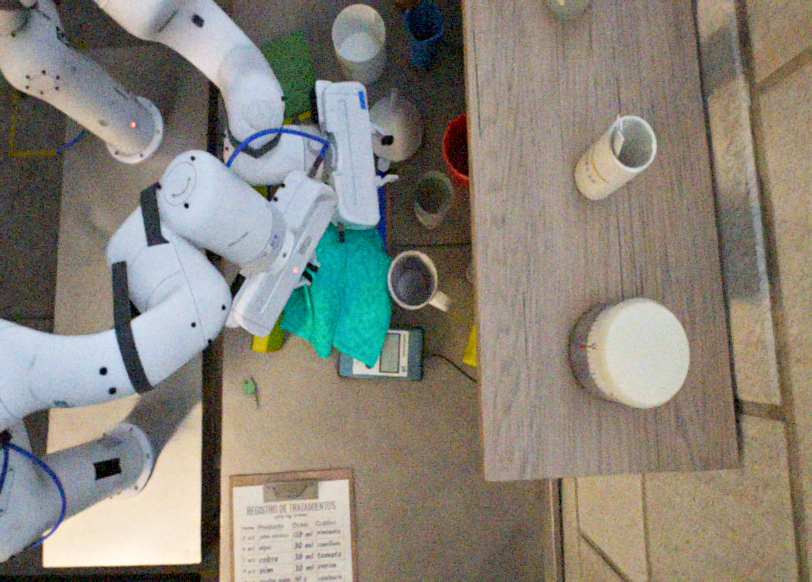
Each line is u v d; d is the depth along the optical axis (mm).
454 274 827
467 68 364
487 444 328
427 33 847
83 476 674
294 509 774
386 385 804
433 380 805
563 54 363
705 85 364
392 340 780
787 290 290
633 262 344
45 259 1709
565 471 326
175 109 920
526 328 338
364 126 695
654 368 274
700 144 355
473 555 773
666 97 360
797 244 282
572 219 347
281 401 799
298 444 791
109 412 851
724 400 333
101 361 347
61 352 335
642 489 484
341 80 867
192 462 842
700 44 368
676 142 355
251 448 789
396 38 878
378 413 798
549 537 738
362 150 690
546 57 362
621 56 363
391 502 781
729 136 338
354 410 798
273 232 502
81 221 892
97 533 826
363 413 798
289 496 759
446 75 870
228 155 589
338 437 793
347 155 680
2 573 1580
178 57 933
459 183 809
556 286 342
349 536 770
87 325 869
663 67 362
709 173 353
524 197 349
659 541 446
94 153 908
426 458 790
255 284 545
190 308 388
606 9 368
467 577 768
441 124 859
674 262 344
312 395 801
